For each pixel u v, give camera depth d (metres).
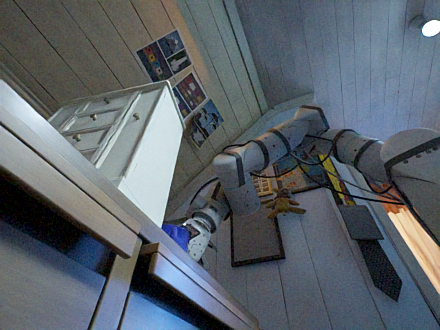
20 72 0.921
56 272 0.160
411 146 0.499
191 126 1.483
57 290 0.157
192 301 0.271
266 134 0.790
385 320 0.748
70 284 0.166
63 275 0.164
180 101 1.380
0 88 0.157
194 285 0.283
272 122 1.764
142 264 0.250
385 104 1.830
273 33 1.507
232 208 0.760
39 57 0.942
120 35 1.092
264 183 1.337
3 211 0.148
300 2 1.393
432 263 1.711
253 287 0.978
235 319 0.369
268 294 0.937
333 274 0.897
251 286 0.984
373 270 0.831
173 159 0.477
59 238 0.176
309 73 1.676
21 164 0.139
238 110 1.686
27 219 0.159
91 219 0.174
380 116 1.902
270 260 1.023
